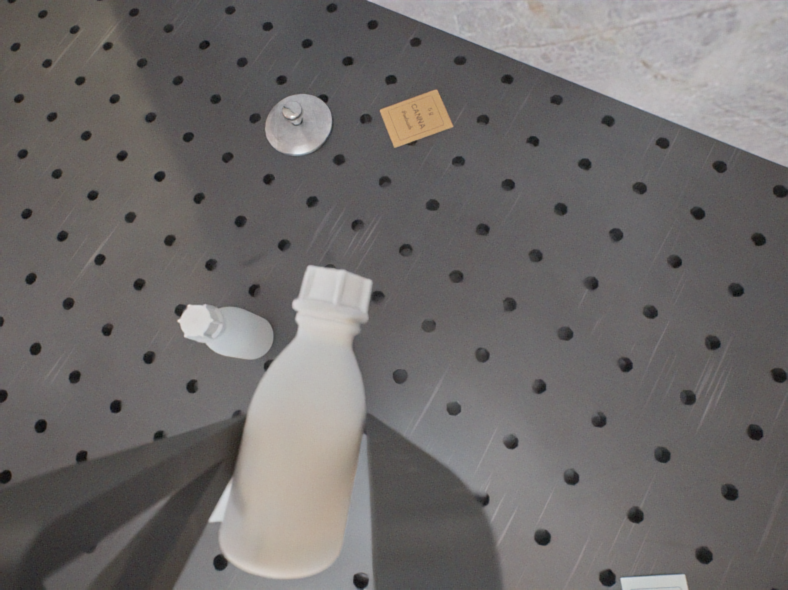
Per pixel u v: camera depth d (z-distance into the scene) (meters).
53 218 0.401
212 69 0.422
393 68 0.403
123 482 0.082
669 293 0.332
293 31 0.424
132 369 0.359
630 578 0.290
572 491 0.307
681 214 0.345
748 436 0.315
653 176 0.354
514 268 0.348
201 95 0.417
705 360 0.318
